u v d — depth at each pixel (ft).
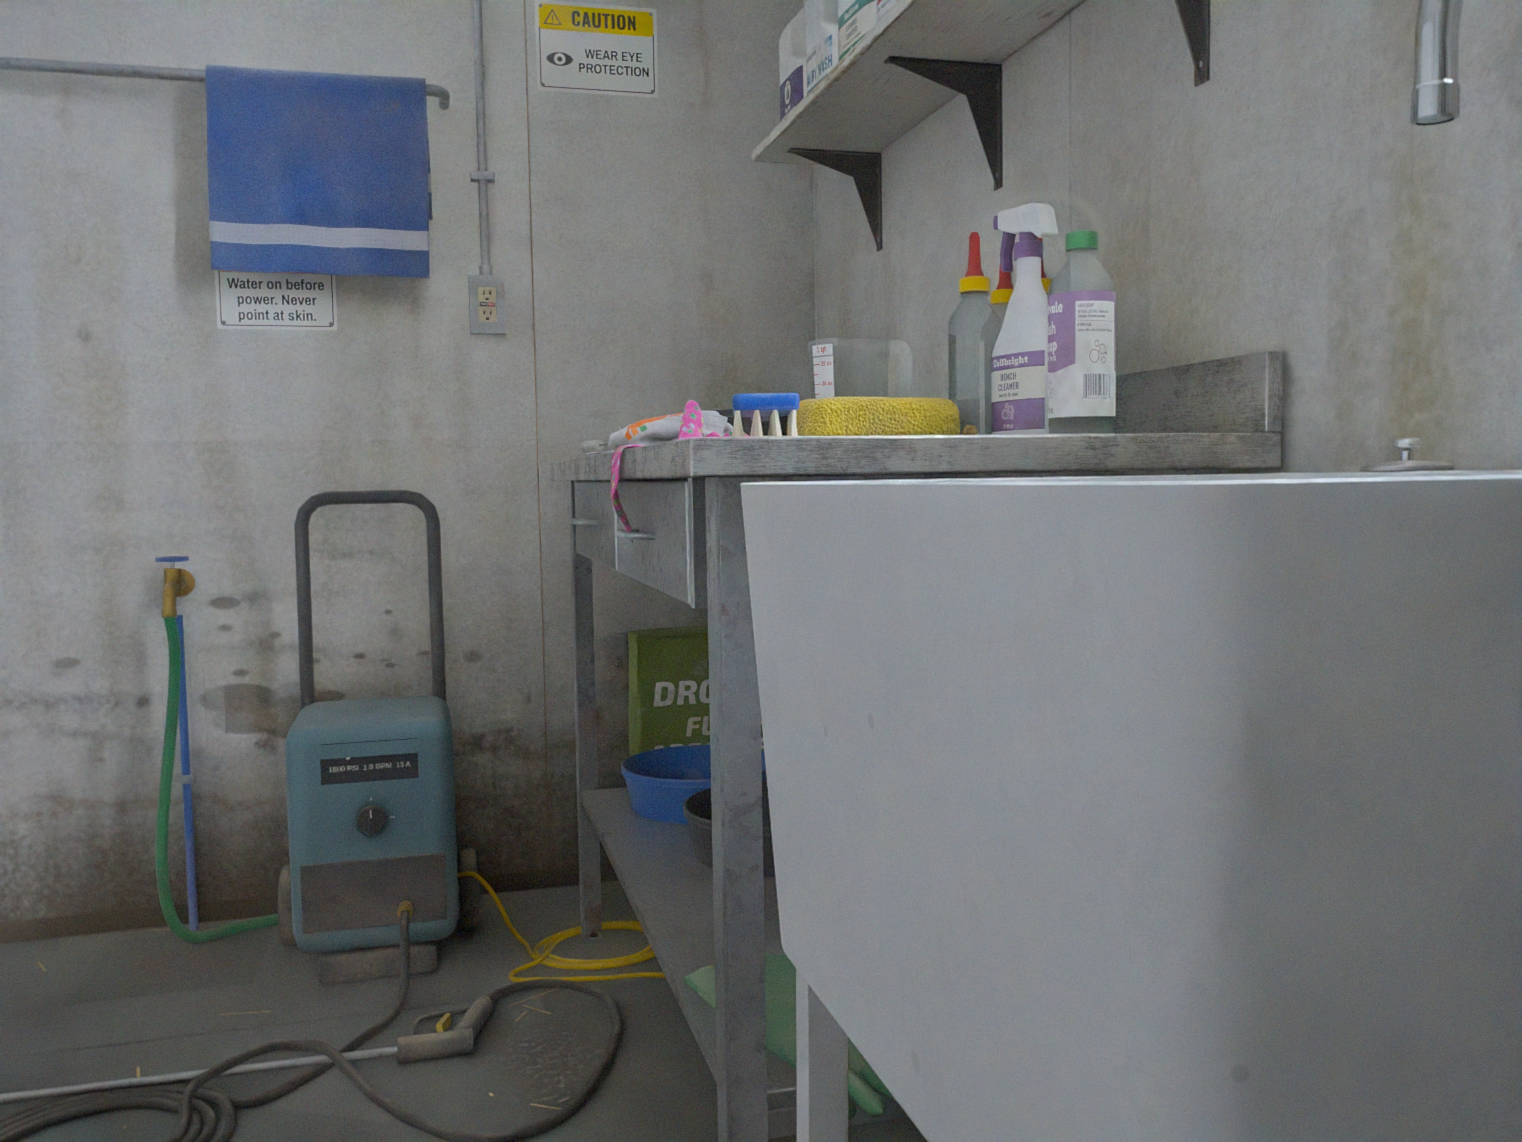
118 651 7.815
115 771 7.855
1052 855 1.529
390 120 7.695
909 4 5.157
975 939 1.788
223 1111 5.529
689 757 7.678
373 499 7.714
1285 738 1.285
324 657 8.139
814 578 2.387
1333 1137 1.366
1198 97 4.448
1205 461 3.956
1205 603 1.262
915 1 5.122
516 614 8.444
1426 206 3.458
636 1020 6.494
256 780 8.077
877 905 2.203
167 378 7.789
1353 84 3.711
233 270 7.532
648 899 5.653
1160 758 1.309
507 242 8.273
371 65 7.983
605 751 8.663
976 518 1.651
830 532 2.264
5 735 7.679
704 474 3.535
